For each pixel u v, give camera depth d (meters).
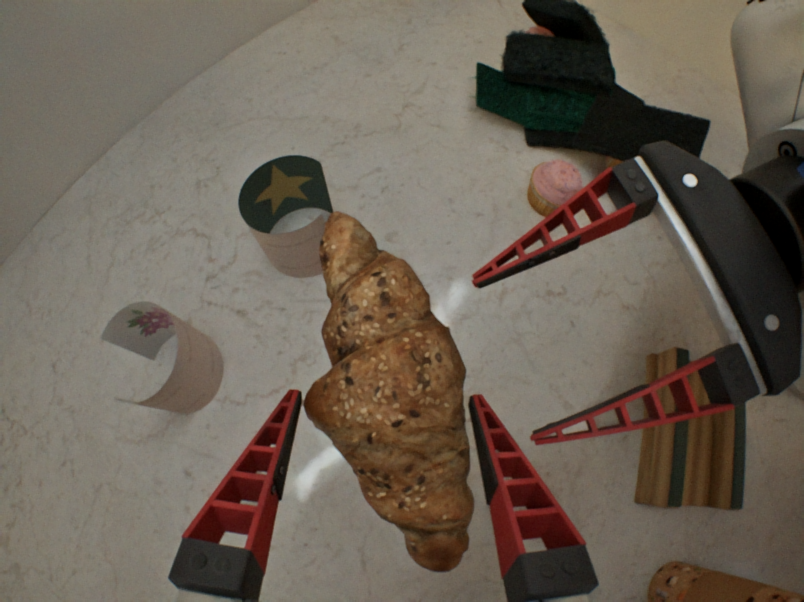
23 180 0.370
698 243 0.116
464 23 0.545
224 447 0.316
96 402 0.329
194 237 0.397
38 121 0.346
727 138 0.457
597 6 0.574
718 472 0.266
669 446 0.267
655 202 0.127
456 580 0.270
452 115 0.455
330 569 0.276
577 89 0.416
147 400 0.249
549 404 0.325
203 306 0.367
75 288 0.379
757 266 0.099
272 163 0.328
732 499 0.239
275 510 0.106
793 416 0.299
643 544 0.269
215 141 0.451
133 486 0.299
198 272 0.381
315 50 0.519
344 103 0.467
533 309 0.359
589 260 0.377
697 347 0.337
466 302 0.363
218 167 0.433
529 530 0.098
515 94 0.441
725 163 0.436
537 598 0.073
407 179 0.417
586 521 0.283
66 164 0.415
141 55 0.412
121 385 0.336
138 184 0.432
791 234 0.088
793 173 0.090
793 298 0.091
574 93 0.423
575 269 0.373
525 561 0.080
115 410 0.326
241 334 0.355
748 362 0.099
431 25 0.542
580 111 0.414
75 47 0.329
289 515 0.294
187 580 0.070
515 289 0.366
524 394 0.329
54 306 0.371
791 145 0.095
